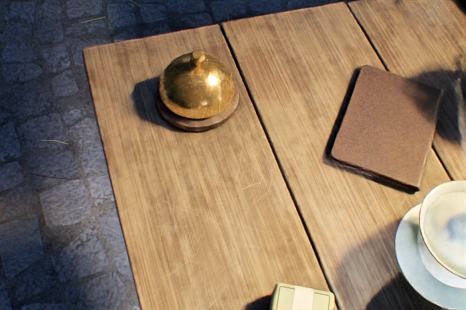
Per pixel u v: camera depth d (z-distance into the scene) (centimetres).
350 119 61.9
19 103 159.4
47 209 141.8
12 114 157.5
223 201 56.7
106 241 138.2
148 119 61.6
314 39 69.8
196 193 57.0
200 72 58.7
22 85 163.0
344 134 60.7
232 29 69.9
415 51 69.8
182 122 60.2
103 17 179.8
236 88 63.2
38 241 136.9
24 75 165.1
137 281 51.6
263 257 53.6
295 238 54.9
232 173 58.5
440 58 69.4
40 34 174.5
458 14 74.2
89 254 135.9
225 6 185.8
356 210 57.0
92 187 146.0
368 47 69.6
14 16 178.3
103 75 64.7
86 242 137.5
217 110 59.9
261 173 58.7
